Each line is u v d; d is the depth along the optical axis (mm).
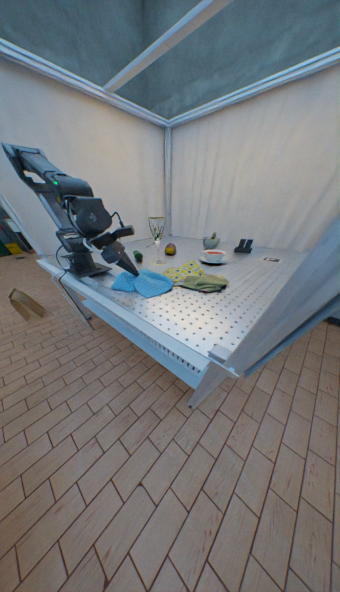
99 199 292
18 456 573
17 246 3111
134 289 484
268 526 443
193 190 1081
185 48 1242
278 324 148
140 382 812
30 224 755
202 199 1077
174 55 1304
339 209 714
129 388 785
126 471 538
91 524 448
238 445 594
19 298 1145
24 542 425
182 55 1274
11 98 546
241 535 431
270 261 742
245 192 897
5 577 384
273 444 596
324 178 693
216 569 391
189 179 1055
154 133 921
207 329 332
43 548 417
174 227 1372
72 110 657
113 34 1237
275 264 703
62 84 604
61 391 775
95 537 430
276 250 929
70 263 543
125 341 1063
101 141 776
